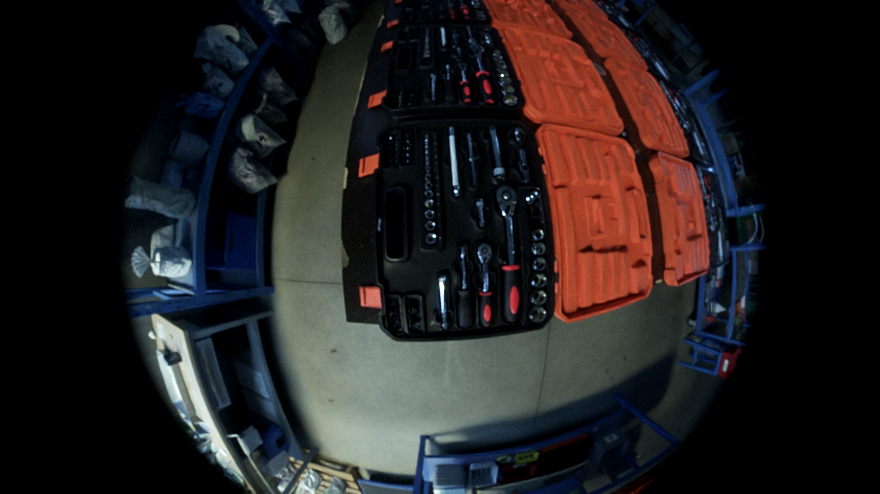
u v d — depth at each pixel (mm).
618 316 1079
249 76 683
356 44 1362
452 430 1019
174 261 421
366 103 441
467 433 1013
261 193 1045
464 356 1086
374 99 428
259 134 898
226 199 1053
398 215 410
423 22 441
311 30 1115
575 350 1067
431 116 418
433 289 364
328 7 1022
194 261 515
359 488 839
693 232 372
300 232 1174
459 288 372
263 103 846
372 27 1396
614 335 1065
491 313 343
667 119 416
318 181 1205
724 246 349
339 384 1066
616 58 421
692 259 341
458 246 362
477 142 390
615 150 387
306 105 1285
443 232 368
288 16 749
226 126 643
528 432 997
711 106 1349
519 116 431
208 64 409
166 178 454
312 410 1032
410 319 360
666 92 404
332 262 1152
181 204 467
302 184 1207
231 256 787
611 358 1044
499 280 360
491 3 455
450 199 379
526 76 403
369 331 1108
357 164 423
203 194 571
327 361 1085
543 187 366
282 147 1247
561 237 373
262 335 1099
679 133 386
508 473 776
